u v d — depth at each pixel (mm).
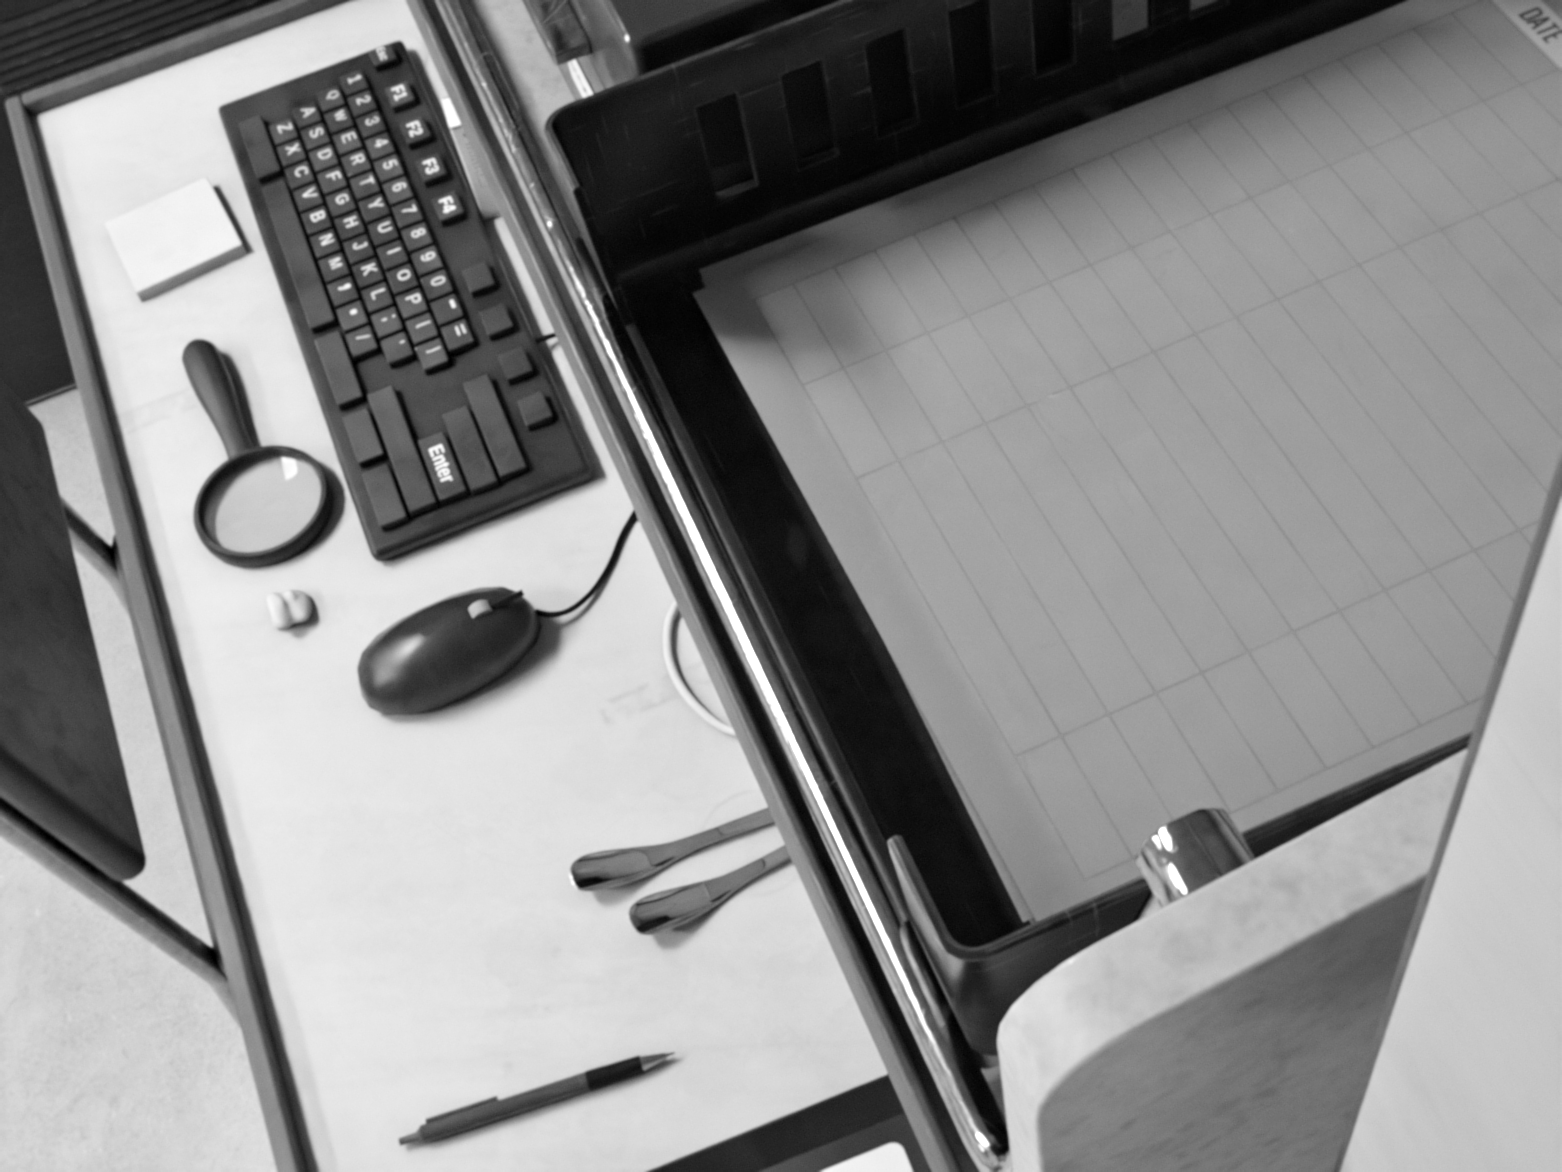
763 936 1027
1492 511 468
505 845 1074
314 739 1125
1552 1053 189
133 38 1995
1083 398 501
